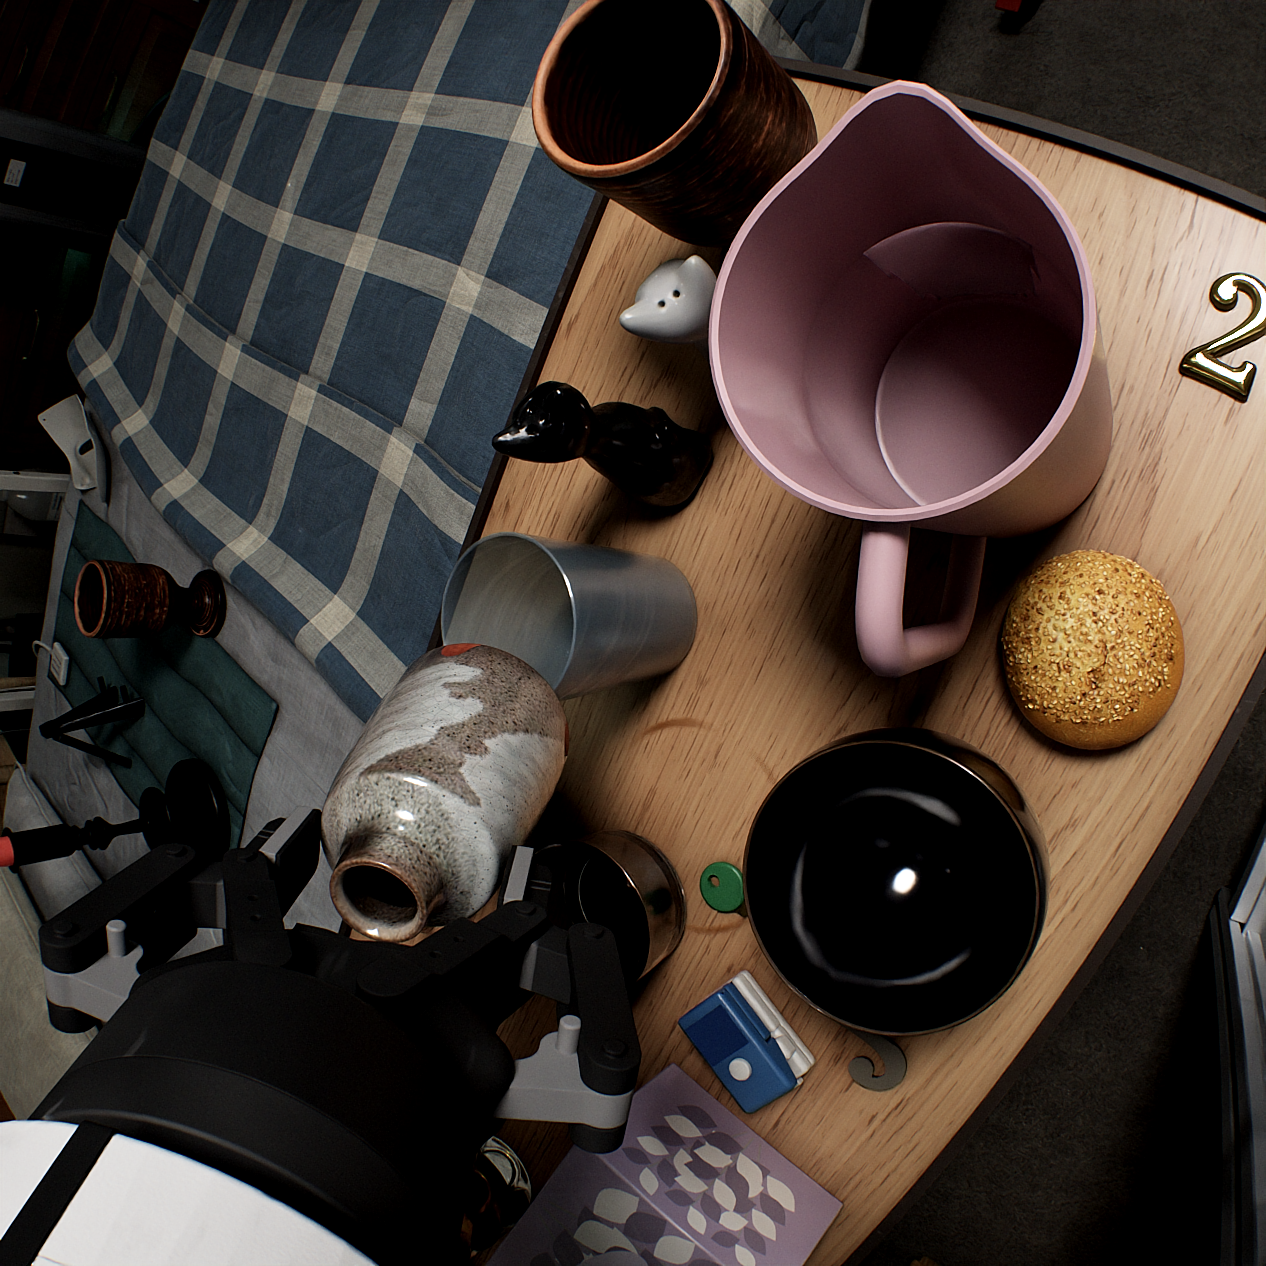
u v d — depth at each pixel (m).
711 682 0.425
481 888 0.262
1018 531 0.311
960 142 0.215
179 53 1.833
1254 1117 0.442
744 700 0.416
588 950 0.212
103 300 1.084
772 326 0.266
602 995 0.194
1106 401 0.257
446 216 0.735
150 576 0.854
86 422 1.023
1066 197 0.328
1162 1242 0.907
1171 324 0.309
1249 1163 0.400
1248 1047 0.532
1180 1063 0.920
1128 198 0.314
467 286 0.721
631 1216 0.355
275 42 0.896
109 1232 0.071
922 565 0.370
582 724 0.466
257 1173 0.099
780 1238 0.355
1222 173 0.867
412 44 0.763
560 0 0.666
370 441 0.776
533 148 0.681
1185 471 0.310
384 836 0.245
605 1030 0.181
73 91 1.670
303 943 0.191
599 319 0.454
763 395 0.261
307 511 0.829
